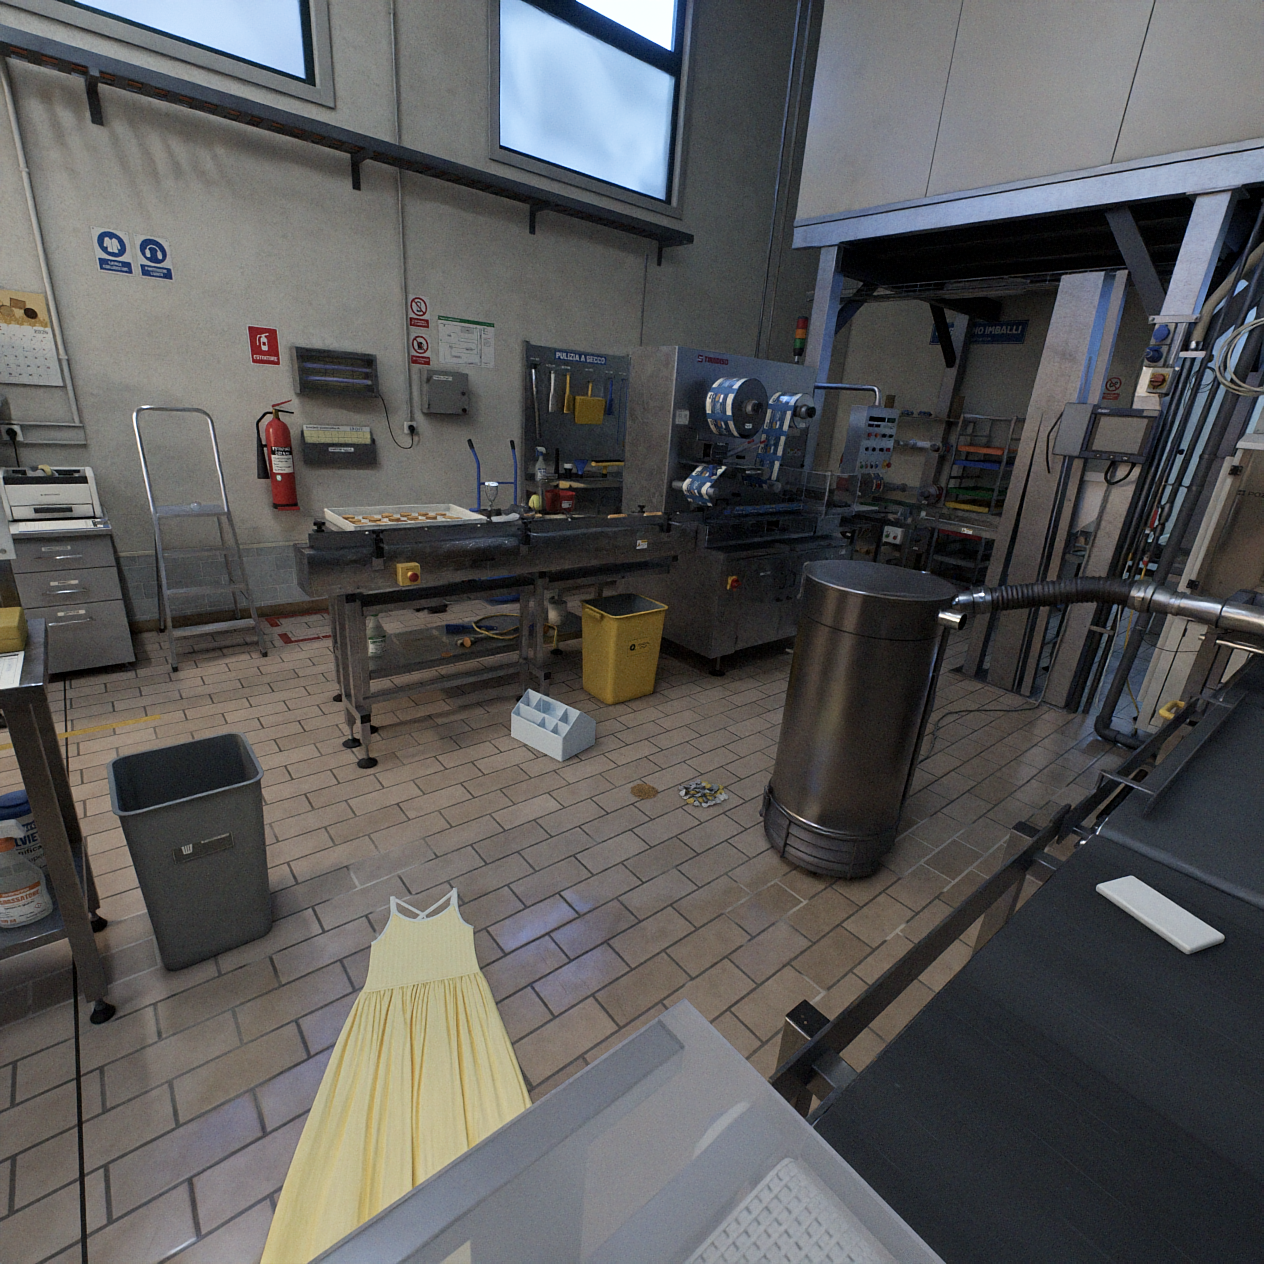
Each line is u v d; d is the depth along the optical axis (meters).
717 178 5.465
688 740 3.120
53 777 1.656
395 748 2.856
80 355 3.336
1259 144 2.802
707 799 2.648
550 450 5.194
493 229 4.441
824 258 4.473
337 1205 1.256
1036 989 0.736
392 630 4.204
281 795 2.478
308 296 3.883
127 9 3.130
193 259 3.501
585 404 5.197
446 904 2.020
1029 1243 0.503
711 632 3.668
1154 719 3.258
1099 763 3.210
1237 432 4.822
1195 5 2.890
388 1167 1.324
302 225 3.759
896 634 1.914
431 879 2.117
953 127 3.706
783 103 5.661
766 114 5.582
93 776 2.503
